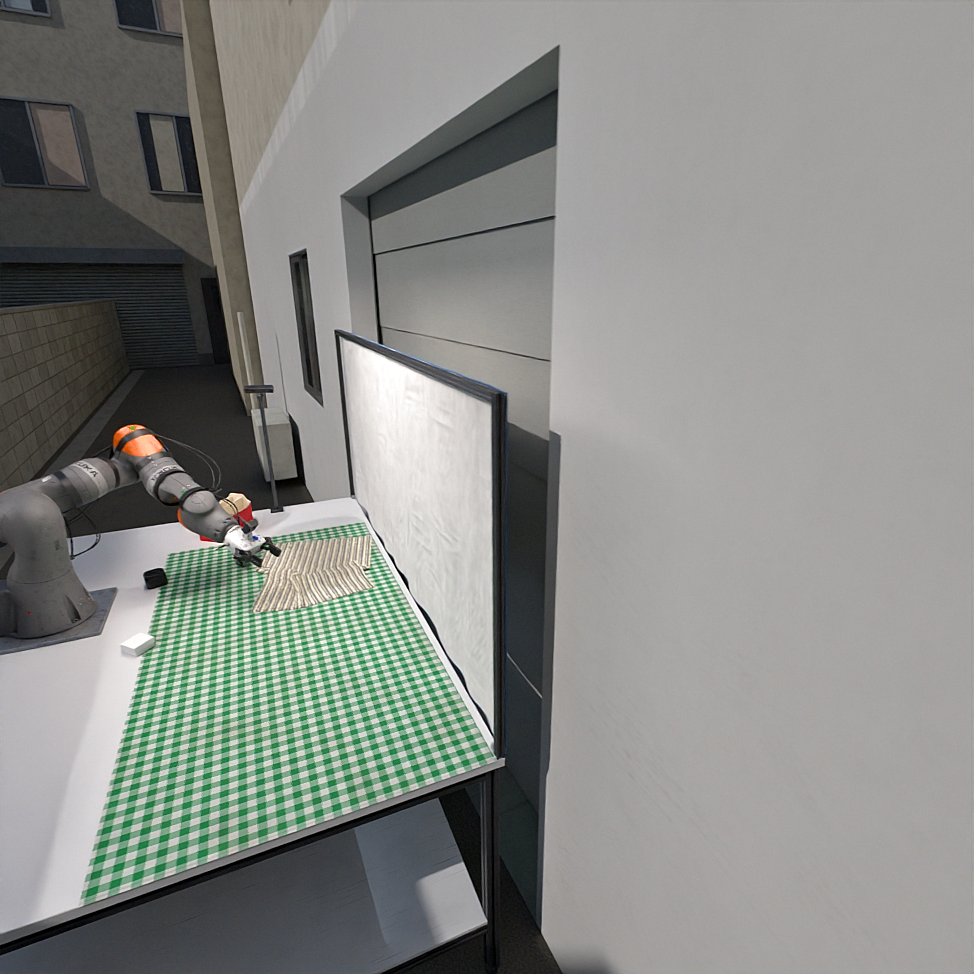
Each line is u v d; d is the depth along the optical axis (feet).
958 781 1.857
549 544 4.117
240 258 25.727
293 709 4.790
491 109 4.270
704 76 2.319
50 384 22.752
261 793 3.995
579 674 4.013
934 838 1.956
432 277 6.635
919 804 1.984
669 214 2.602
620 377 3.099
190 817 3.819
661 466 2.912
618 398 3.143
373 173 6.601
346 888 5.129
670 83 2.481
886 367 1.861
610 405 3.217
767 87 2.082
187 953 4.640
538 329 4.674
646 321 2.847
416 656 5.461
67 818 3.824
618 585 3.417
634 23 2.615
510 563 6.102
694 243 2.498
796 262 2.085
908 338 1.789
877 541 1.975
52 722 4.678
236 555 6.014
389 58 5.521
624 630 3.433
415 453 5.589
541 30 3.259
